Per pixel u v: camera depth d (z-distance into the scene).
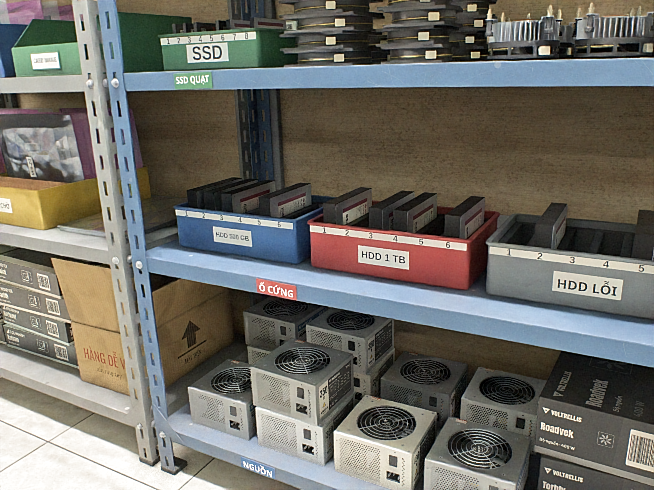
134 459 1.311
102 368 1.370
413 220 0.956
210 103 1.513
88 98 1.063
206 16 1.444
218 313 1.531
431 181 1.279
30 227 1.344
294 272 1.004
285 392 1.093
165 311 1.339
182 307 1.395
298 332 1.322
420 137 1.263
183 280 1.360
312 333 1.327
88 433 1.411
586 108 1.089
